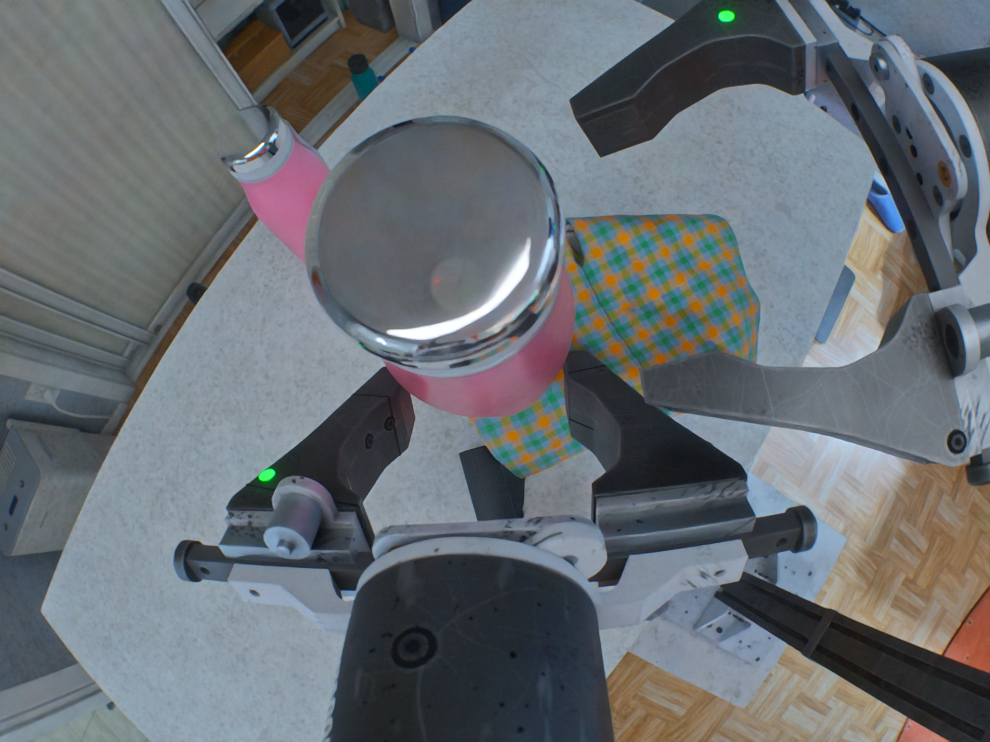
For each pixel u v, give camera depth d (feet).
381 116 1.782
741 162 1.691
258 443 1.563
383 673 0.236
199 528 1.514
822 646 1.405
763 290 1.593
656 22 1.843
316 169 1.172
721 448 1.502
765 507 2.514
